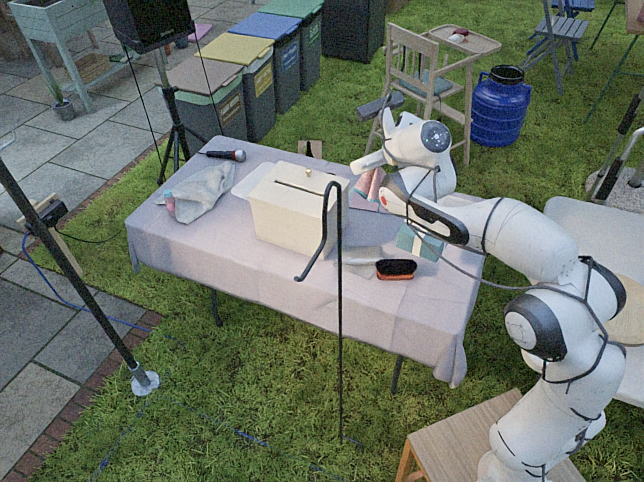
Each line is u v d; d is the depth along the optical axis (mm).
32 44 3371
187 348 2113
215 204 1692
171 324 2199
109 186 2985
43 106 3760
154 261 1689
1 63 4373
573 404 779
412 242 1294
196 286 2371
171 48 4503
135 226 1623
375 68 4048
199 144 2912
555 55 3457
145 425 1848
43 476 1726
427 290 1382
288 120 3417
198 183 1719
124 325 2216
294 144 3255
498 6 4991
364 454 1750
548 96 3606
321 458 1755
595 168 2961
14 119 3627
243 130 3038
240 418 1857
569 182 2842
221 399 1913
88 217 2756
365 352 2069
